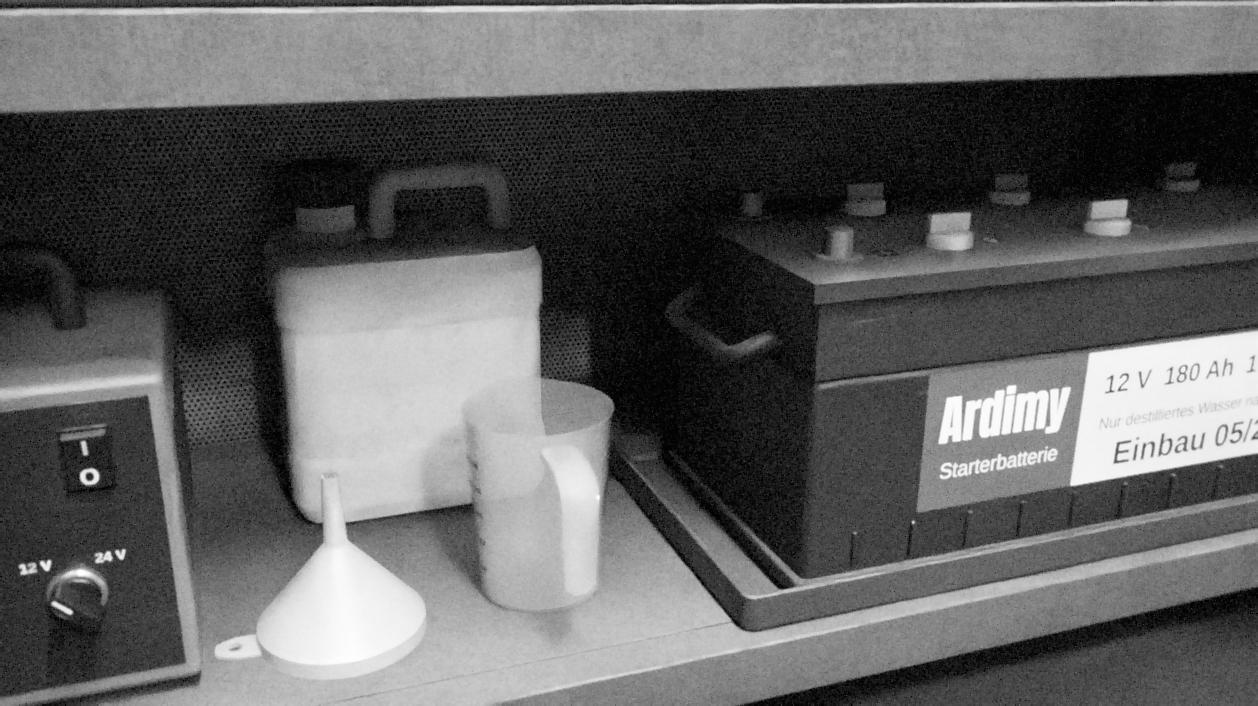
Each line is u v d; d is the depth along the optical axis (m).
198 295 0.942
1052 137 1.189
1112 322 0.757
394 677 0.667
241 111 0.909
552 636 0.708
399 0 0.524
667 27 0.559
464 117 0.971
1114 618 0.806
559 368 1.076
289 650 0.667
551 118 0.998
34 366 0.598
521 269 0.820
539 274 0.839
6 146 0.859
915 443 0.732
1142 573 0.802
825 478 0.715
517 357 0.842
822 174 1.108
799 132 1.086
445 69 0.528
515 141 0.993
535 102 0.989
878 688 0.772
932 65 0.616
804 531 0.726
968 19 0.615
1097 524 0.811
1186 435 0.815
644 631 0.715
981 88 1.140
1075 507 0.795
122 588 0.617
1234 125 1.089
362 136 0.947
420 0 0.527
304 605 0.676
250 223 0.938
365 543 0.817
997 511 0.775
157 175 0.902
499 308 0.822
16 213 0.876
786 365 0.725
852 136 1.107
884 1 0.610
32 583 0.600
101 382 0.583
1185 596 0.825
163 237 0.918
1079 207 0.873
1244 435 0.836
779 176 1.093
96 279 0.911
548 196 1.019
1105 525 0.811
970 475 0.756
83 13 0.471
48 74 0.473
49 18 0.467
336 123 0.937
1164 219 0.836
